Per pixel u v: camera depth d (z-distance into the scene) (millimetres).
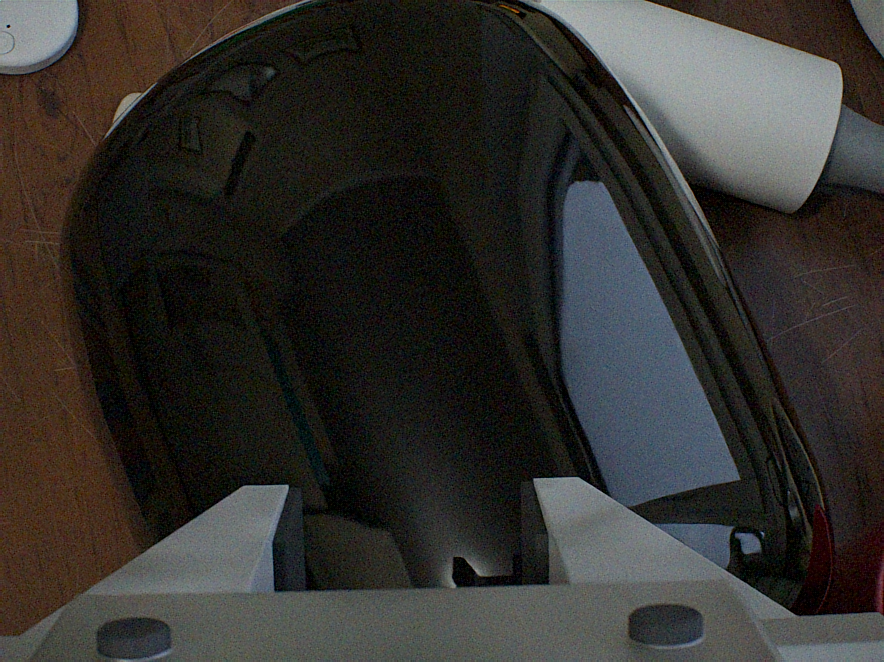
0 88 547
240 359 376
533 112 395
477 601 150
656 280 387
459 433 359
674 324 383
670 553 217
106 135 420
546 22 424
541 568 238
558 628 142
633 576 206
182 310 385
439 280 369
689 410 373
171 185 393
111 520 504
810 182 547
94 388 416
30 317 522
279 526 245
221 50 404
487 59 399
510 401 361
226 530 237
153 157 399
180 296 386
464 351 364
